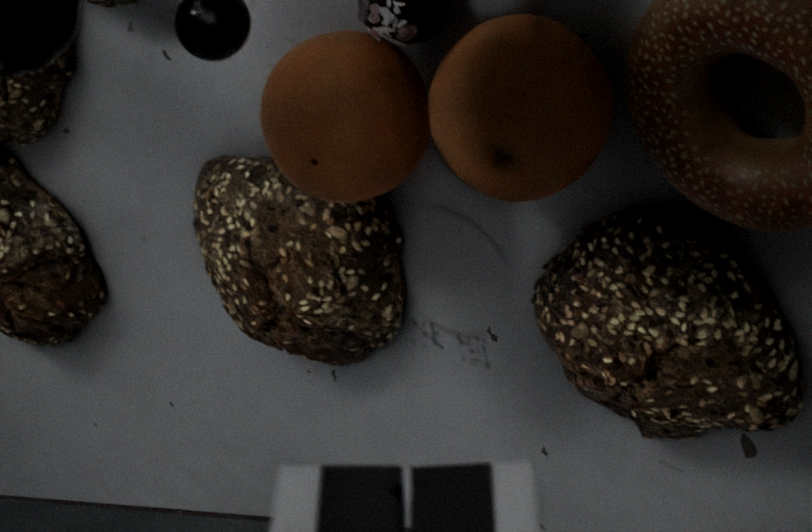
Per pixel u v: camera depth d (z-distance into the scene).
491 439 0.798
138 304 0.898
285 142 0.670
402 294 0.772
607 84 0.623
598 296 0.661
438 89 0.623
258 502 0.935
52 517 2.666
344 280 0.757
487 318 0.756
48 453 1.034
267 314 0.770
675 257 0.643
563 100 0.605
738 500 0.730
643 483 0.757
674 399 0.669
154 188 0.838
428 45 0.690
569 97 0.606
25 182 0.883
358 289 0.762
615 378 0.667
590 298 0.666
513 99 0.602
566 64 0.608
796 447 0.695
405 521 0.870
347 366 0.828
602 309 0.661
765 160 0.598
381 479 0.192
